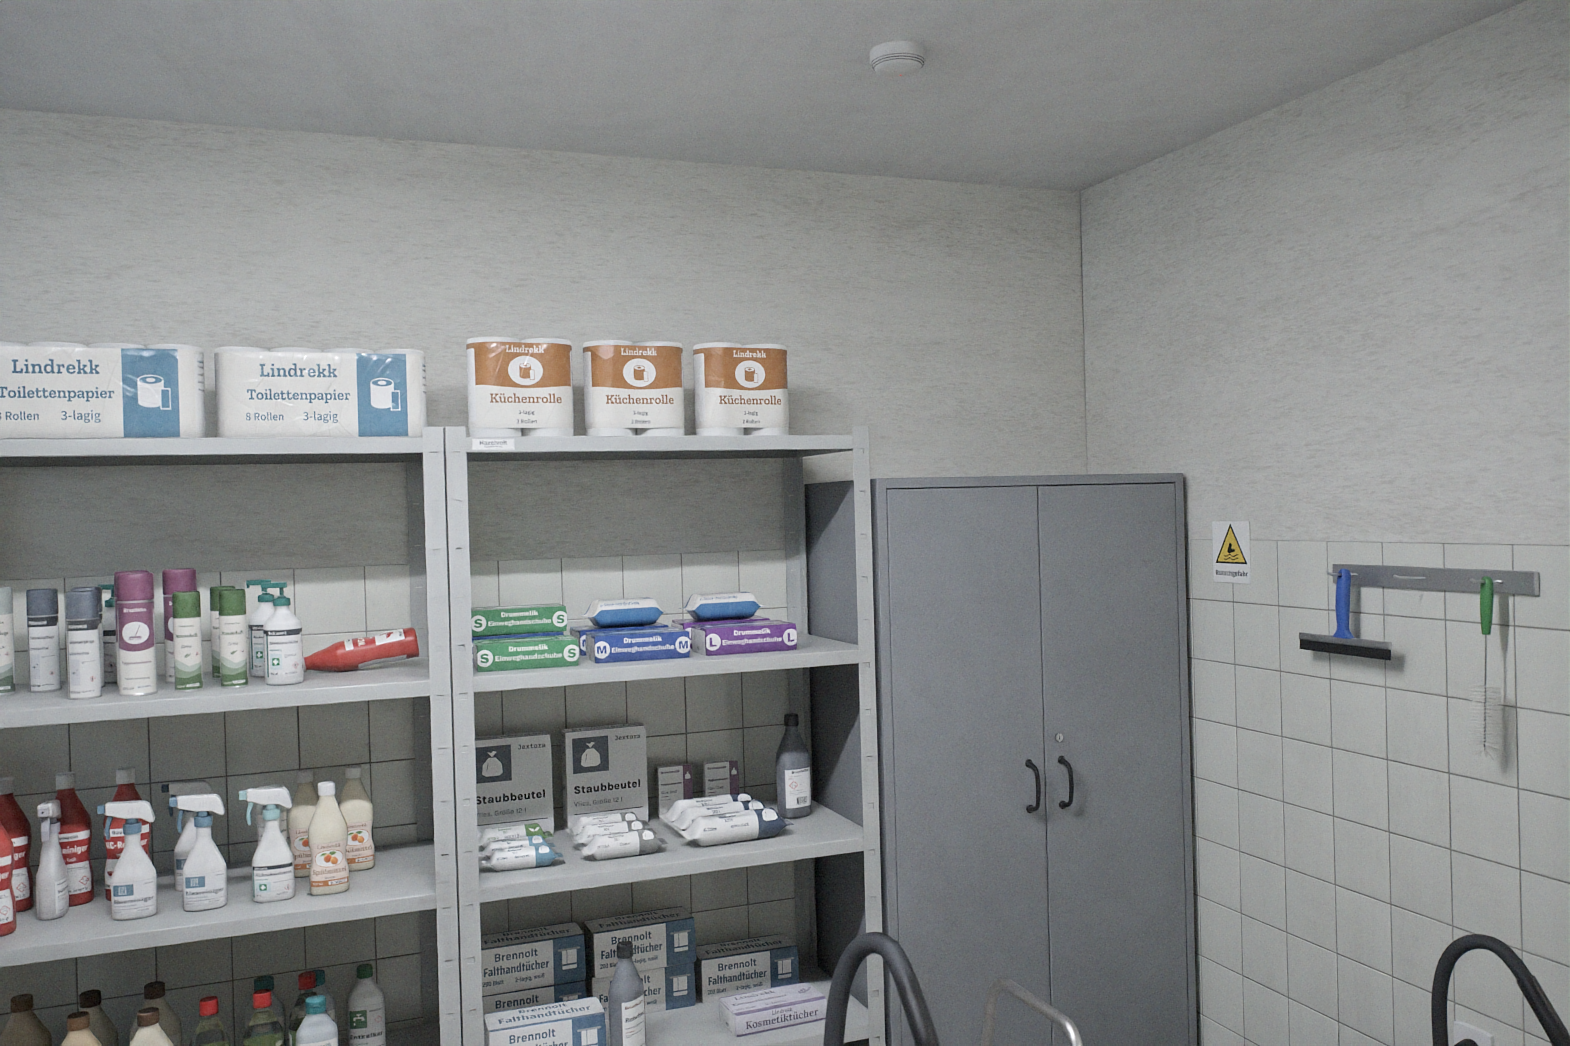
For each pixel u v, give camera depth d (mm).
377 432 2659
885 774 2891
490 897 2568
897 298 3413
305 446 2443
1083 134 3063
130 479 2743
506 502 3035
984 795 2984
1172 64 2587
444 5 2189
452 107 2733
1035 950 3034
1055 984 3054
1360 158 2668
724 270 3236
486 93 2649
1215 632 3135
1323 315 2777
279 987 2847
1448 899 2512
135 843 2422
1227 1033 3135
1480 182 2400
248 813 2498
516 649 2651
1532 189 2299
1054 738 3055
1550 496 2283
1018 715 3019
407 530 2952
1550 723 2295
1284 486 2902
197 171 2793
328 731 2886
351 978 2903
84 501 2711
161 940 2350
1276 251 2905
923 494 2928
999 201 3529
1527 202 2310
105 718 2318
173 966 2770
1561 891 2284
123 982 2734
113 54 2374
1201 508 3173
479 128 2885
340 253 2900
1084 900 3084
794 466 3288
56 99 2613
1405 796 2604
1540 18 2275
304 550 2870
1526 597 2332
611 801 3015
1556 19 2247
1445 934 2521
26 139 2674
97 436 2463
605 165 3125
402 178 2950
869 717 2870
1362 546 2691
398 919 2941
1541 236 2286
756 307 3267
